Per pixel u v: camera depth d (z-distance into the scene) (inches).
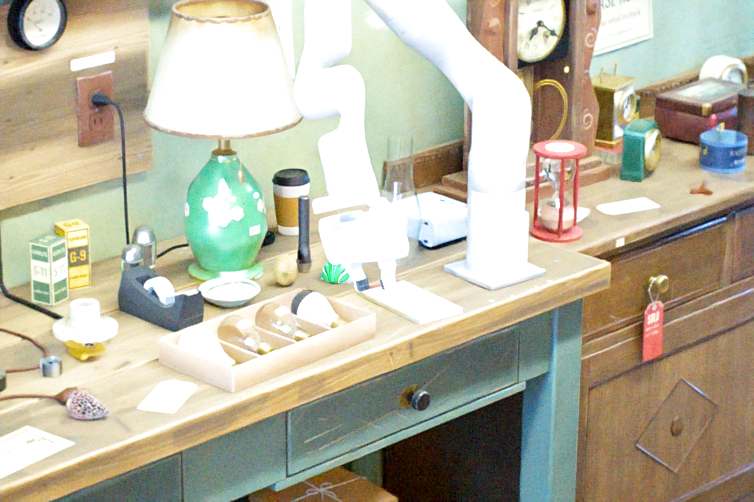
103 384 126.47
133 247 137.79
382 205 128.32
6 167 137.72
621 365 161.37
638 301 160.85
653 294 161.97
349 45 131.38
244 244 140.47
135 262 137.93
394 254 127.83
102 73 141.05
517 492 161.00
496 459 161.76
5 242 140.21
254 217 140.51
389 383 135.55
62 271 137.96
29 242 137.21
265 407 126.10
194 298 133.34
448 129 167.53
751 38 192.78
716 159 169.42
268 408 126.29
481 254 141.95
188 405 123.77
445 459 165.70
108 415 122.38
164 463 123.62
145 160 145.67
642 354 162.91
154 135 146.86
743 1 190.59
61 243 137.35
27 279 142.21
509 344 143.00
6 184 138.05
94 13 139.67
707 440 172.31
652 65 183.64
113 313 136.89
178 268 144.47
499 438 161.03
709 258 165.96
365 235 129.87
